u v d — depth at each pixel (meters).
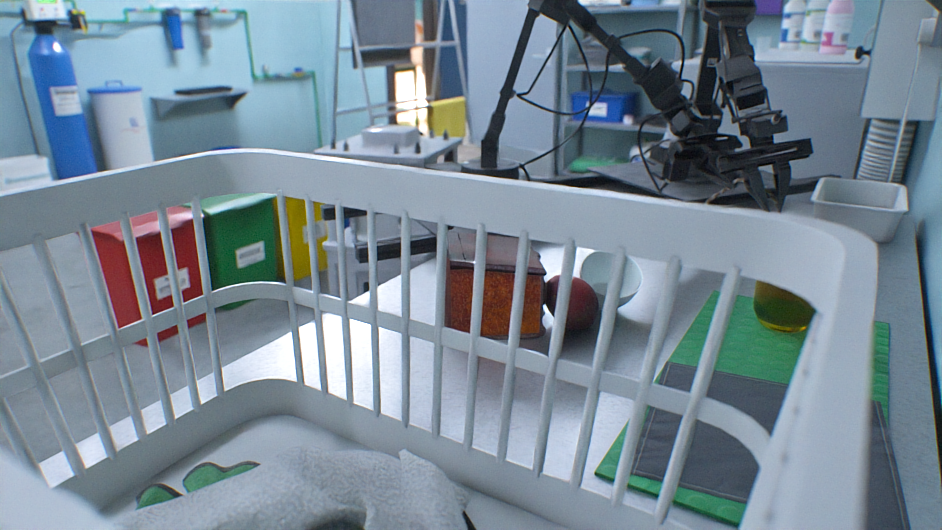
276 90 6.318
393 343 0.850
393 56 4.230
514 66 1.262
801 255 0.391
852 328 0.260
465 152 3.166
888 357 0.792
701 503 0.556
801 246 0.391
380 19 3.987
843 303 0.283
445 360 0.806
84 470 0.545
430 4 8.248
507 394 0.534
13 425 0.495
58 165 4.484
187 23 5.396
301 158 0.610
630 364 0.791
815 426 0.198
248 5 5.873
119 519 0.506
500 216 0.508
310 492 0.458
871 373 0.757
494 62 5.593
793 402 0.299
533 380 0.758
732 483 0.578
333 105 3.999
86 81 4.791
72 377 2.493
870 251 0.346
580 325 0.850
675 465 0.467
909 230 1.278
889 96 1.532
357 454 0.556
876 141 1.640
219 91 5.482
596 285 0.957
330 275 2.488
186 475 0.562
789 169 1.076
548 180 1.584
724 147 1.211
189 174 0.612
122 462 0.573
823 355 0.240
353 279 2.461
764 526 0.209
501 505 0.557
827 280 0.366
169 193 0.596
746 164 1.102
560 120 5.573
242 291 0.660
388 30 4.069
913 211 1.553
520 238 0.502
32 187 0.506
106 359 2.626
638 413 0.476
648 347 0.465
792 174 1.995
